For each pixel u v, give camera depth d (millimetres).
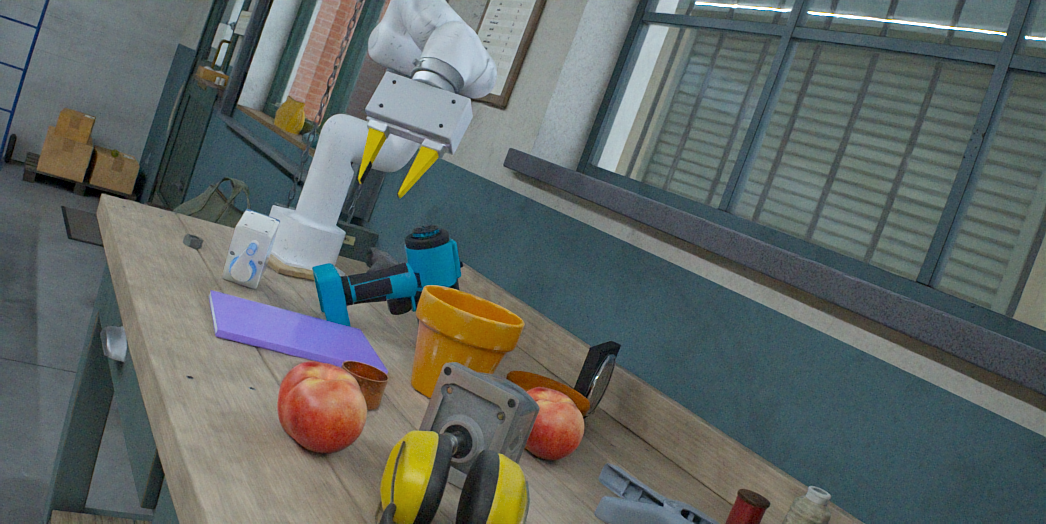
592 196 1516
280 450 789
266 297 1291
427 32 1305
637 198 1417
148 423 960
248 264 1272
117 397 1147
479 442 855
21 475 2024
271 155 3032
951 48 1162
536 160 1687
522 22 1890
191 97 4939
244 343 1042
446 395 874
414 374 1126
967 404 911
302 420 774
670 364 1308
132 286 1088
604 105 1805
